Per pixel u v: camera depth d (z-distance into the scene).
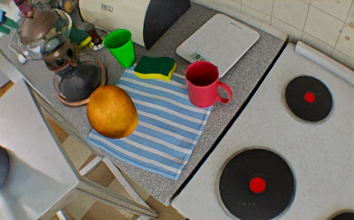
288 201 0.535
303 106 0.634
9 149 0.699
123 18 0.781
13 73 1.217
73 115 0.749
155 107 0.712
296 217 0.521
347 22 0.538
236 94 0.693
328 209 0.512
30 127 0.721
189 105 0.700
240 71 0.725
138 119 0.705
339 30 0.578
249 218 0.535
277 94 0.671
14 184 0.641
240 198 0.560
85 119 0.735
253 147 0.613
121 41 0.767
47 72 0.856
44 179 0.634
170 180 0.617
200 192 0.590
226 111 0.676
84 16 0.910
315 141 0.594
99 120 0.607
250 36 0.756
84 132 0.716
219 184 0.584
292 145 0.602
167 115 0.697
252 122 0.648
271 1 0.676
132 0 0.740
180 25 0.844
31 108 0.755
